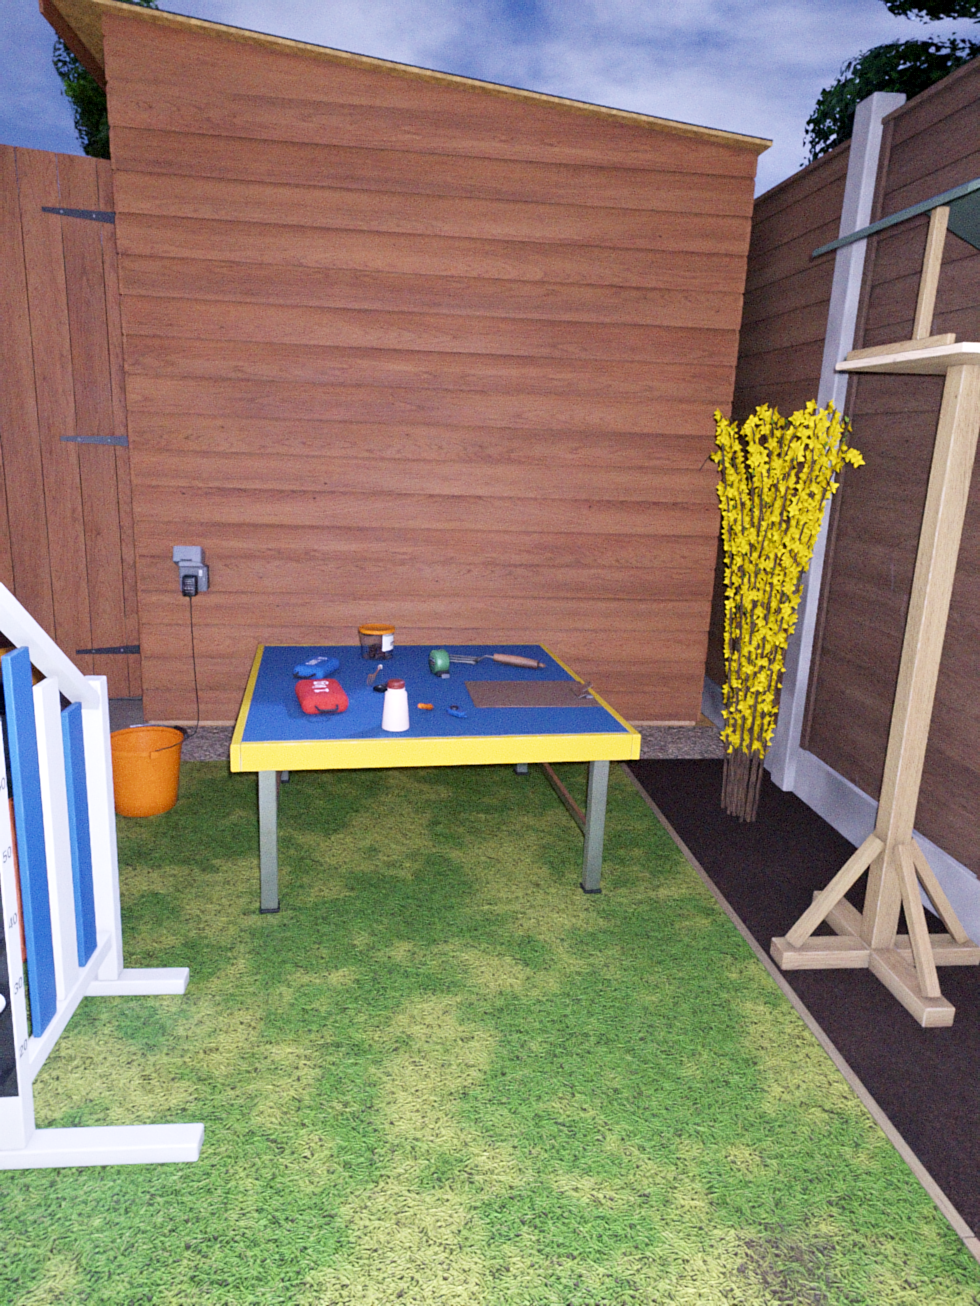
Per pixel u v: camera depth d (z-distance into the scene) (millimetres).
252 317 2890
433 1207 1247
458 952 1854
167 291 2844
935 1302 1146
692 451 3158
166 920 1934
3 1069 1249
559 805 2618
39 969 1344
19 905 1802
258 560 3078
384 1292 1124
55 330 3082
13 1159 1282
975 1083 1539
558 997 1719
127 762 2373
